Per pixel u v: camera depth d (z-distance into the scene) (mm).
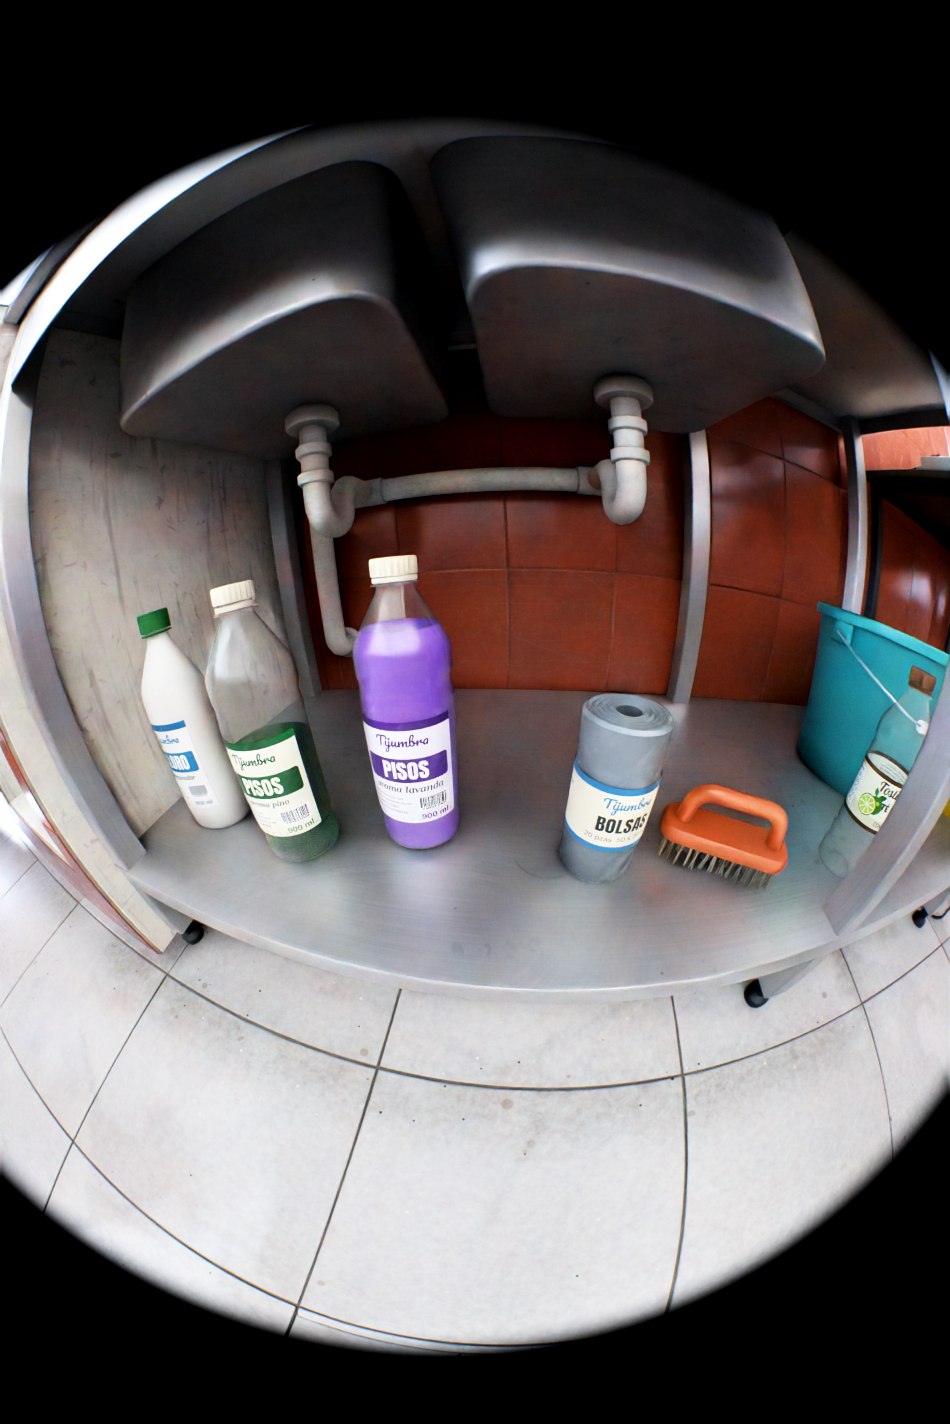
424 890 277
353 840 335
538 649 645
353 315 134
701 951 183
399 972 210
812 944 142
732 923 194
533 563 568
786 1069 123
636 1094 182
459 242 77
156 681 265
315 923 247
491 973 205
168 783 397
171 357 121
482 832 336
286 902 265
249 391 213
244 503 481
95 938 321
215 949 361
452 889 276
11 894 321
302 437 312
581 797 241
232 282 80
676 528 472
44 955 249
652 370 183
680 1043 216
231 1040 251
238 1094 192
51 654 187
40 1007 168
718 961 170
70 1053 139
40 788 202
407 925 247
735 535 440
